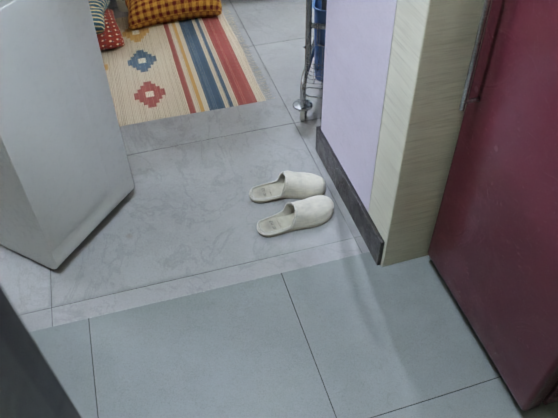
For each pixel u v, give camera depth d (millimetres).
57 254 1596
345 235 1746
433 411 1352
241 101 2230
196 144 2053
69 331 1516
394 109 1341
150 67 2411
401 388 1395
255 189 1865
